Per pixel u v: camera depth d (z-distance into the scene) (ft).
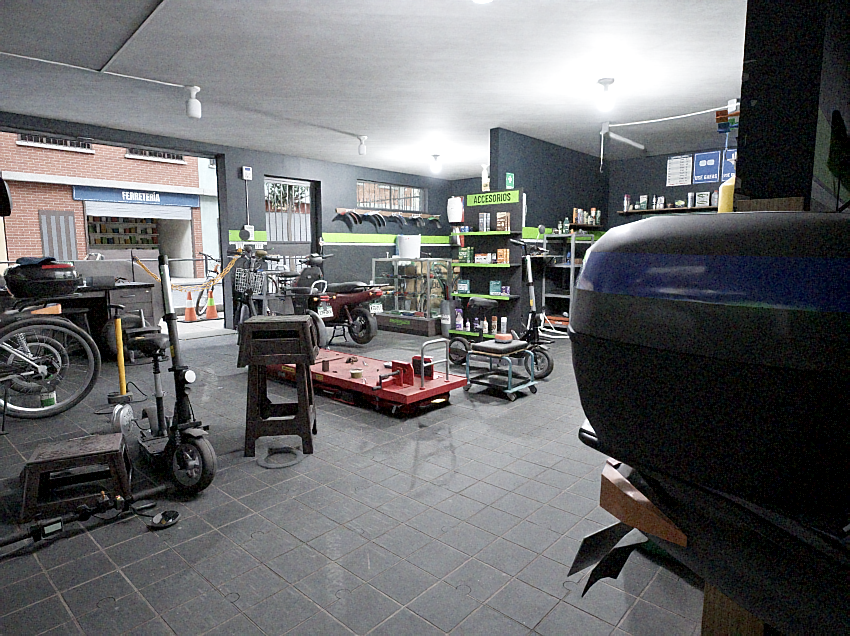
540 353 13.841
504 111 16.721
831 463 1.869
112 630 4.721
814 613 1.976
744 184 3.766
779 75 3.567
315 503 7.086
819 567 1.868
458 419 10.595
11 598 5.166
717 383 1.992
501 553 5.893
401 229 29.965
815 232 1.854
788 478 1.929
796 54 3.494
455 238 32.415
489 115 17.206
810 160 3.498
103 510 6.473
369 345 19.003
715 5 9.543
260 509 6.928
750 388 1.917
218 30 10.514
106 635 4.660
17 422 10.542
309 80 13.606
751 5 3.636
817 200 3.789
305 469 8.195
